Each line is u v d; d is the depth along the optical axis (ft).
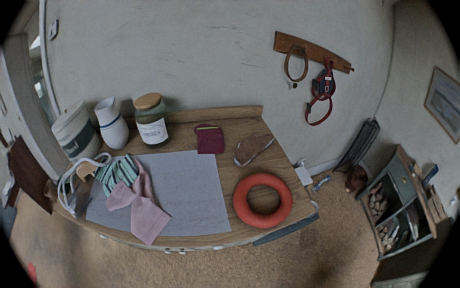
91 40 0.690
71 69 0.738
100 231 0.557
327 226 2.683
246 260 2.268
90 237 1.580
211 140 1.475
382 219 1.564
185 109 1.764
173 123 1.724
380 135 2.887
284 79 1.744
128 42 0.983
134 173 1.030
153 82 1.416
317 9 0.976
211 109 1.719
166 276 1.671
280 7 1.026
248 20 1.148
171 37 1.128
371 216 2.099
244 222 0.880
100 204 0.754
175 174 1.163
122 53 1.039
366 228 2.023
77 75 0.864
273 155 1.403
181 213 0.896
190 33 1.153
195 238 0.760
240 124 1.782
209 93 1.693
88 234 1.615
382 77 1.921
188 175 1.169
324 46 1.413
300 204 0.972
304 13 1.060
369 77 1.889
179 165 1.243
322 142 3.050
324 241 2.323
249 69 1.578
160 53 1.215
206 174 1.193
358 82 1.960
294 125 2.388
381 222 1.453
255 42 1.349
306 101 2.074
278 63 1.571
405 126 1.427
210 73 1.524
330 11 0.948
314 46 1.367
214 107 1.752
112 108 1.050
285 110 2.115
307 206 0.948
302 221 2.975
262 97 1.881
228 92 1.738
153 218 0.811
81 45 0.632
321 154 3.473
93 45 0.757
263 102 1.940
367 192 2.708
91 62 0.891
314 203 3.211
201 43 1.260
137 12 0.767
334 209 3.079
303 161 3.335
